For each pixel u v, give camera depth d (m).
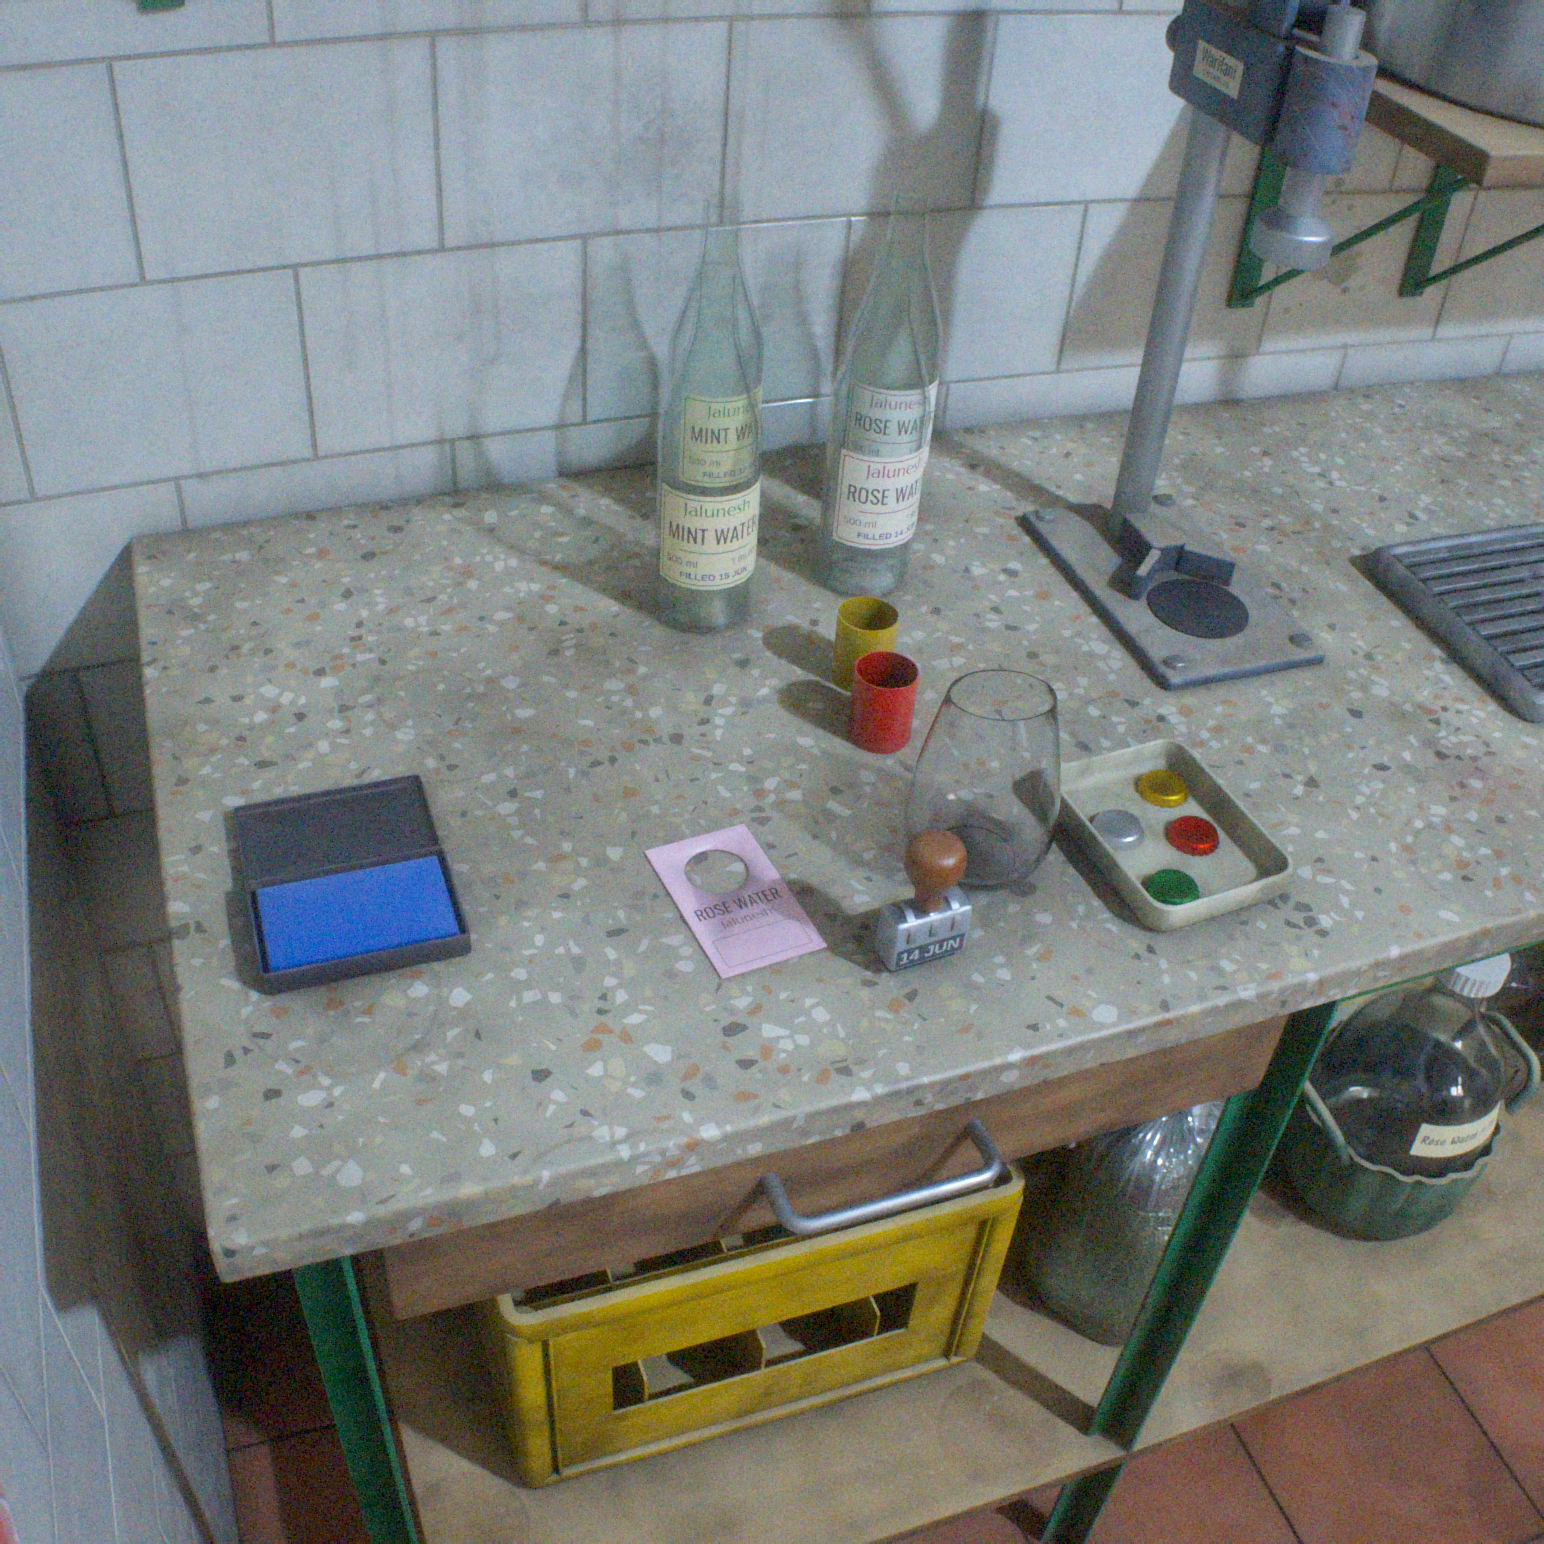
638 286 1.160
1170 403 1.128
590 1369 1.178
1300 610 1.162
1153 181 1.247
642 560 1.154
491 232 1.095
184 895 0.877
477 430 1.190
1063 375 1.342
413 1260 0.802
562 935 0.874
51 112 0.941
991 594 1.149
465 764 0.975
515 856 0.918
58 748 1.234
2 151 0.945
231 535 1.150
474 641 1.069
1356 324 1.413
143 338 1.055
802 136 1.127
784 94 1.101
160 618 1.069
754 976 0.861
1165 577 1.163
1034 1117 0.916
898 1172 0.903
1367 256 1.368
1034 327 1.300
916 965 0.872
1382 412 1.421
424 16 0.985
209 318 1.063
